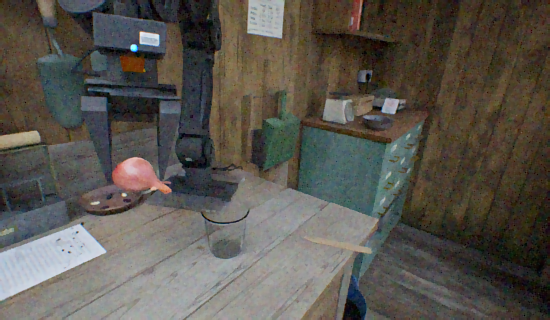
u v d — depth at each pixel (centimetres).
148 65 36.8
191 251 51.7
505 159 174.1
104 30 27.1
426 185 206.2
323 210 67.6
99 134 32.6
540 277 170.8
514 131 168.0
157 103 36.1
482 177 183.9
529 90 159.2
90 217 60.0
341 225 62.0
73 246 51.1
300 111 145.5
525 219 175.7
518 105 163.8
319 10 130.3
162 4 43.2
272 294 43.4
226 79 100.1
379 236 193.3
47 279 43.7
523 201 174.0
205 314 39.5
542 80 154.9
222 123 104.1
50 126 62.2
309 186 157.3
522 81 160.0
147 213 62.7
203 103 64.6
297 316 39.9
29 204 53.9
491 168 179.6
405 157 171.2
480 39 166.4
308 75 142.7
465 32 169.8
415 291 158.9
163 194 69.3
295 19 122.6
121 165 34.7
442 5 173.0
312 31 135.4
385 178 141.9
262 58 112.2
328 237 57.7
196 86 64.1
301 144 155.1
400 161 161.8
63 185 65.3
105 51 29.0
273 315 39.9
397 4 187.4
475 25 166.2
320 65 149.7
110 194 67.4
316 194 155.9
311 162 152.4
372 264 178.2
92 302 40.3
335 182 146.8
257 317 39.4
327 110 144.1
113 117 37.7
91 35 32.5
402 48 192.5
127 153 75.8
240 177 80.7
